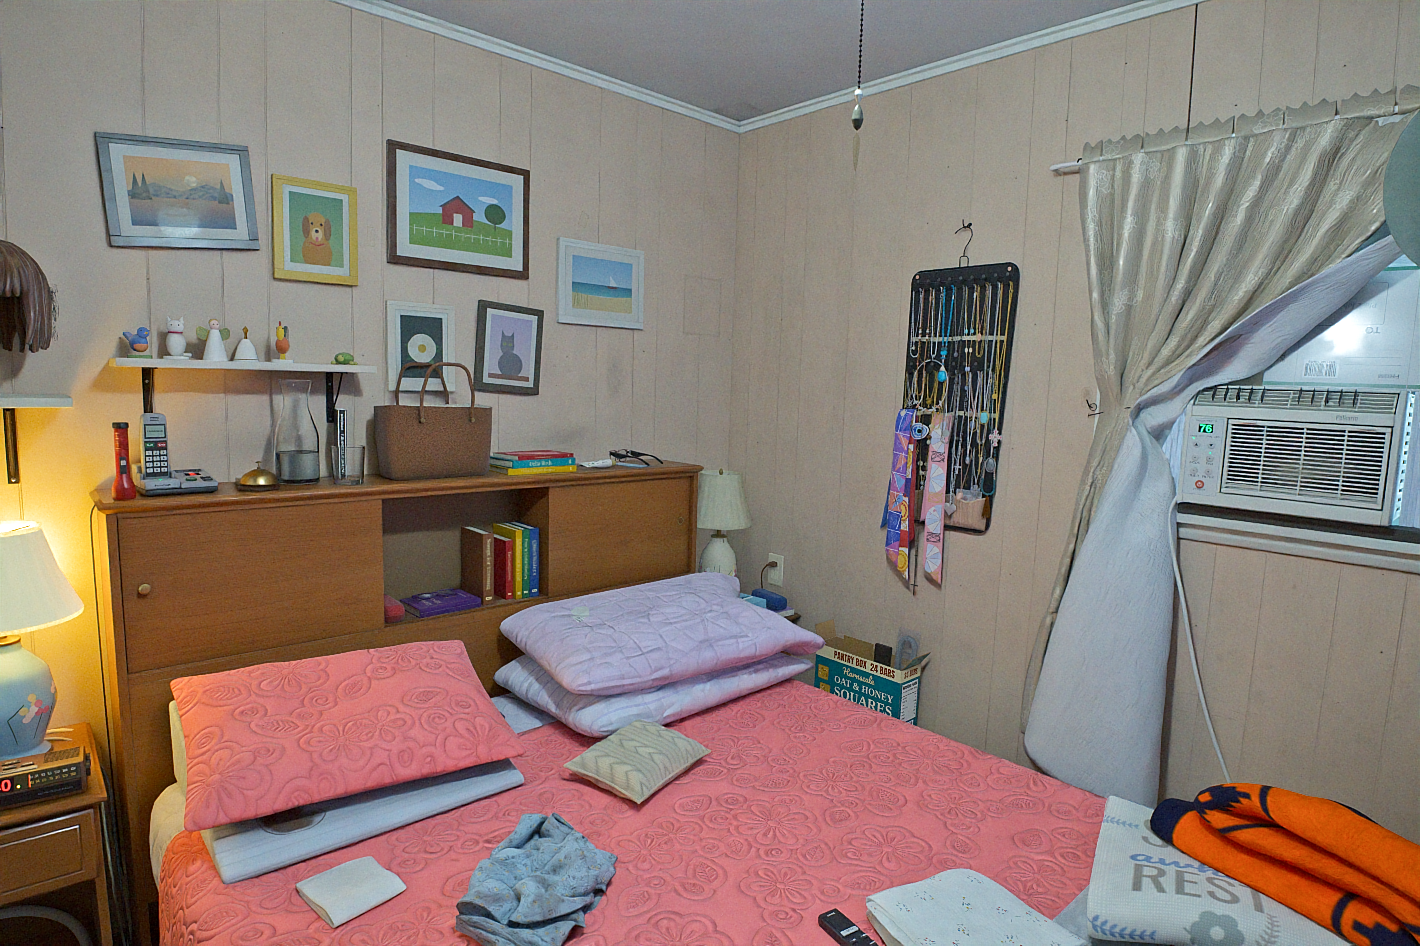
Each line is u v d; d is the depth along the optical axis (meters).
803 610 2.774
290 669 1.610
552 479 2.207
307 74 1.883
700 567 2.812
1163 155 1.758
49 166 1.570
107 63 1.614
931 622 2.391
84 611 1.696
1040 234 2.073
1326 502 1.572
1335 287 1.536
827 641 2.596
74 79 1.580
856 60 2.256
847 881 1.341
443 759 1.516
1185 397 1.781
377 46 1.986
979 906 1.217
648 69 2.375
